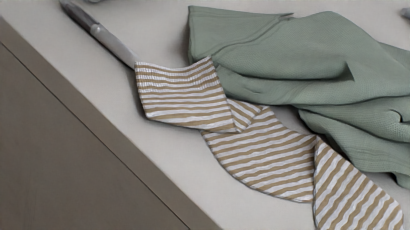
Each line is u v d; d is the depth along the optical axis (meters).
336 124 0.927
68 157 0.994
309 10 1.098
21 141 1.057
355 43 1.024
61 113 0.978
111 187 0.950
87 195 0.988
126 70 0.973
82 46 0.991
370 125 0.926
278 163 0.904
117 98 0.941
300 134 0.932
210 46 0.983
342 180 0.890
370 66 0.985
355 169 0.897
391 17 1.111
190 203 0.861
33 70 0.992
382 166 0.904
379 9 1.120
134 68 0.968
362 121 0.928
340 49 1.019
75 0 1.046
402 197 0.899
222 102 0.934
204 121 0.916
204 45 0.984
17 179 1.090
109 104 0.933
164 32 1.028
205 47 0.983
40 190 1.059
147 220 0.921
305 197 0.877
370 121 0.924
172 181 0.872
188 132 0.920
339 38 1.030
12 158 1.084
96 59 0.979
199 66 0.972
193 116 0.917
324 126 0.926
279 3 1.099
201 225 0.859
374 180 0.910
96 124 0.936
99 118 0.929
